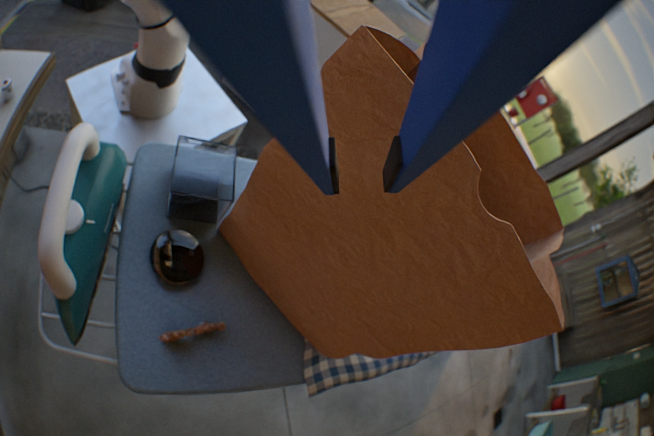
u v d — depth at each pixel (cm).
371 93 16.4
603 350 271.0
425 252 20.5
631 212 273.0
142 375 25.9
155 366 27.5
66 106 92.4
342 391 130.4
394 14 456.4
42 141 80.1
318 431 113.2
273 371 36.8
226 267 39.2
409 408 148.5
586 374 250.8
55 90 88.4
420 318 24.2
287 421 107.8
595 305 304.3
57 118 87.9
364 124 17.7
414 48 416.0
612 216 302.0
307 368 39.8
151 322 29.7
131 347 26.6
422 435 144.6
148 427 72.2
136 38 130.3
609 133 124.9
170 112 57.6
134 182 34.6
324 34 119.4
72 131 20.5
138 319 28.7
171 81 49.2
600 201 821.9
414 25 503.1
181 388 28.3
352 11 132.9
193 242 35.9
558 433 182.8
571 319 305.9
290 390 116.1
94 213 25.7
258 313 39.3
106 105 47.3
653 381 150.0
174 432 77.7
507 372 229.3
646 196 250.5
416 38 457.3
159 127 54.7
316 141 5.6
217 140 66.3
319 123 5.3
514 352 250.3
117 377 74.5
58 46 90.9
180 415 83.1
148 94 48.5
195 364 30.9
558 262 374.6
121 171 32.0
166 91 51.1
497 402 203.2
